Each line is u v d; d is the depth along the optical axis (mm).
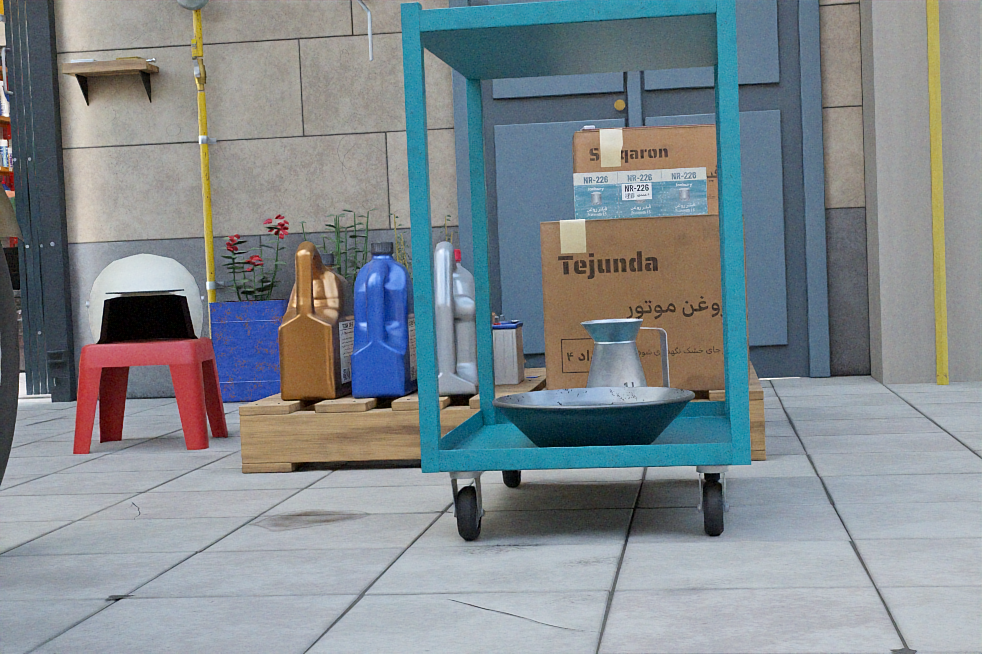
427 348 2155
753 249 4752
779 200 4734
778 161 4728
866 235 4730
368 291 3106
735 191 2089
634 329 2584
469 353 3125
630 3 2096
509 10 2118
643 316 2984
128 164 5017
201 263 5003
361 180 4921
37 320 5229
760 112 4728
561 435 2257
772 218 4739
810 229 4714
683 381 2977
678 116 4760
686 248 2964
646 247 2976
